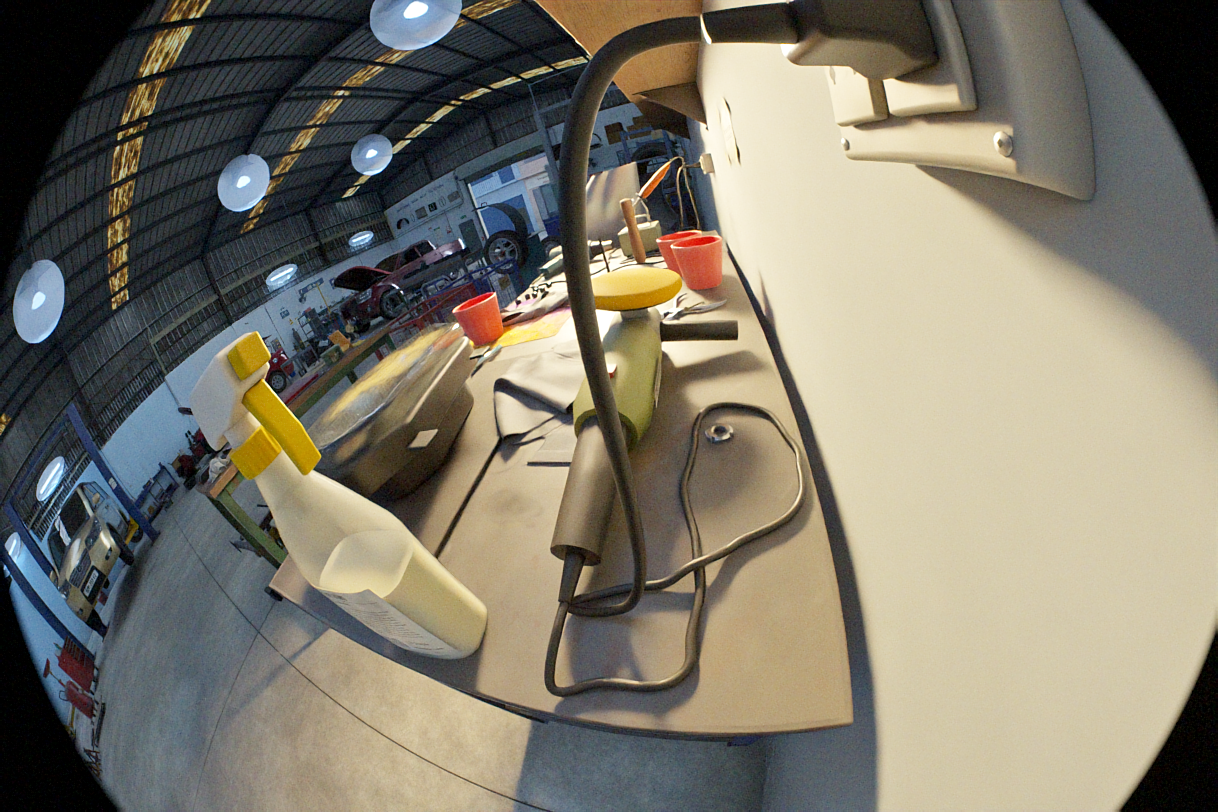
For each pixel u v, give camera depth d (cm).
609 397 11.1
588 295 9.1
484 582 27.5
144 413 419.6
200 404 9.8
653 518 28.9
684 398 41.1
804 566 21.7
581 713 17.6
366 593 15.7
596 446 28.8
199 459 491.3
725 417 36.6
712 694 16.9
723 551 23.7
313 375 130.0
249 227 737.2
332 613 26.8
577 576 23.1
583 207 7.8
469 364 48.9
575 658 20.8
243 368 9.2
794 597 20.2
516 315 84.5
